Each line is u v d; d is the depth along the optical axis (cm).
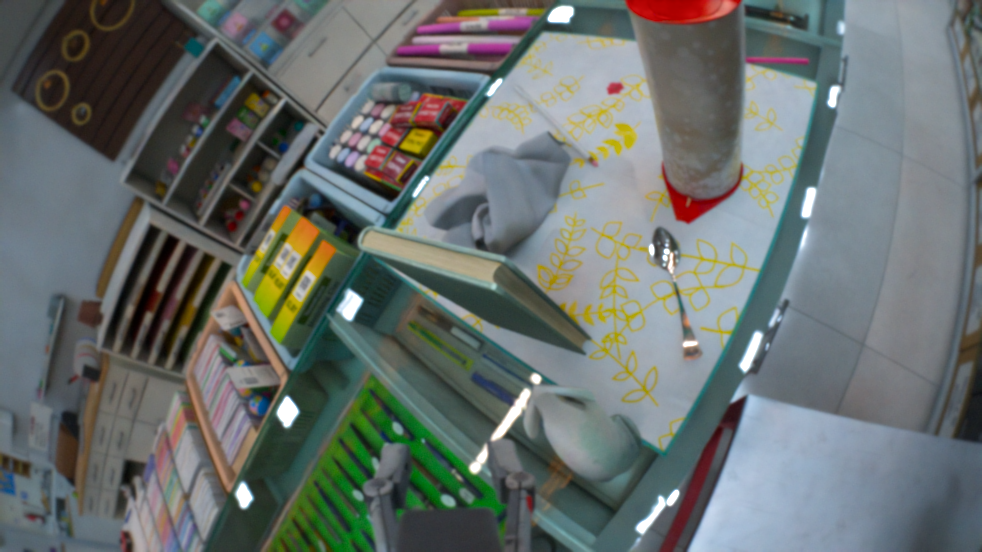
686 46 22.5
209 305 189.1
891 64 102.9
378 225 64.8
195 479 63.1
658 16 23.2
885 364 78.3
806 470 33.1
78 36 102.0
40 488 238.7
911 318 77.5
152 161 170.3
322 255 59.5
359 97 90.7
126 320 141.3
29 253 118.0
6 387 107.6
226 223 202.9
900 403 71.1
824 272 98.8
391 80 89.7
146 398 166.7
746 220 36.5
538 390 29.1
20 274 114.3
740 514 34.9
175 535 59.5
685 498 78.7
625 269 40.9
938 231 78.5
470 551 6.5
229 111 196.4
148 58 142.7
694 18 21.6
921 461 24.6
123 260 148.2
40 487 238.5
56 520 238.1
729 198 38.2
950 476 20.7
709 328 34.5
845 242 97.8
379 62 222.7
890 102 100.1
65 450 137.5
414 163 68.8
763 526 32.8
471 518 7.7
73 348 154.4
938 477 21.9
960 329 62.6
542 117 55.1
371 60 218.2
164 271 161.1
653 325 37.2
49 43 88.3
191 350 178.8
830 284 96.6
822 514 29.6
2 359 105.3
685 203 40.3
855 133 106.0
